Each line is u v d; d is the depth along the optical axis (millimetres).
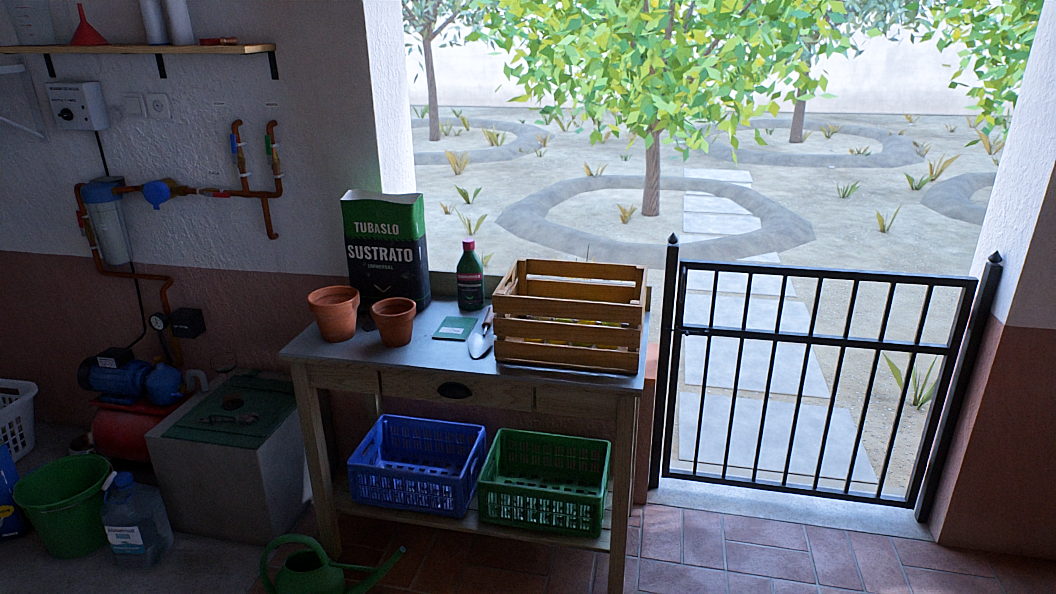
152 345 2726
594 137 5649
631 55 4452
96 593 2153
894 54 10830
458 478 2109
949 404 2211
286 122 2206
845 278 2118
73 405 2971
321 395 2546
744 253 4969
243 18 2097
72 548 2269
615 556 1982
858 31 10812
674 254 2206
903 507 2396
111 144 2387
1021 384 2023
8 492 2316
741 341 2285
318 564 2102
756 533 2362
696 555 2271
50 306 2763
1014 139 1989
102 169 2438
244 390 2484
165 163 2369
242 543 2347
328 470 2151
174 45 2062
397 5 2236
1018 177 1950
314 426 2040
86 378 2505
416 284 2124
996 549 2262
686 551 2288
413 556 2282
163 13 2148
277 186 2257
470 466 2208
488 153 8273
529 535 2111
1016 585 2138
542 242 5302
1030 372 2003
